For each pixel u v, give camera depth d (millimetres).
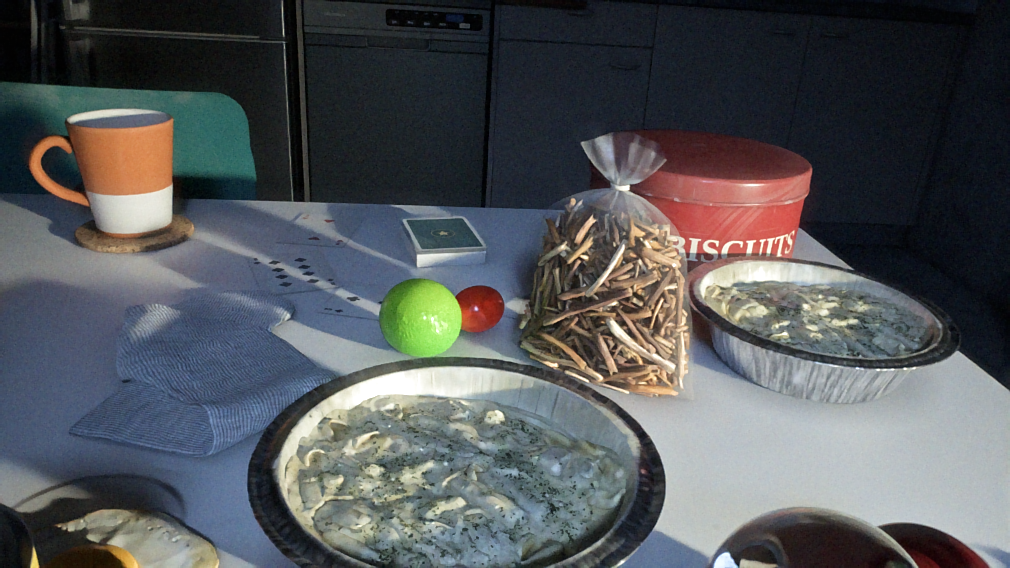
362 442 387
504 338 580
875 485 443
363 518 332
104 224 690
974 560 288
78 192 690
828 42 2784
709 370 555
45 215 755
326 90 2605
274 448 363
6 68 4629
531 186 2883
